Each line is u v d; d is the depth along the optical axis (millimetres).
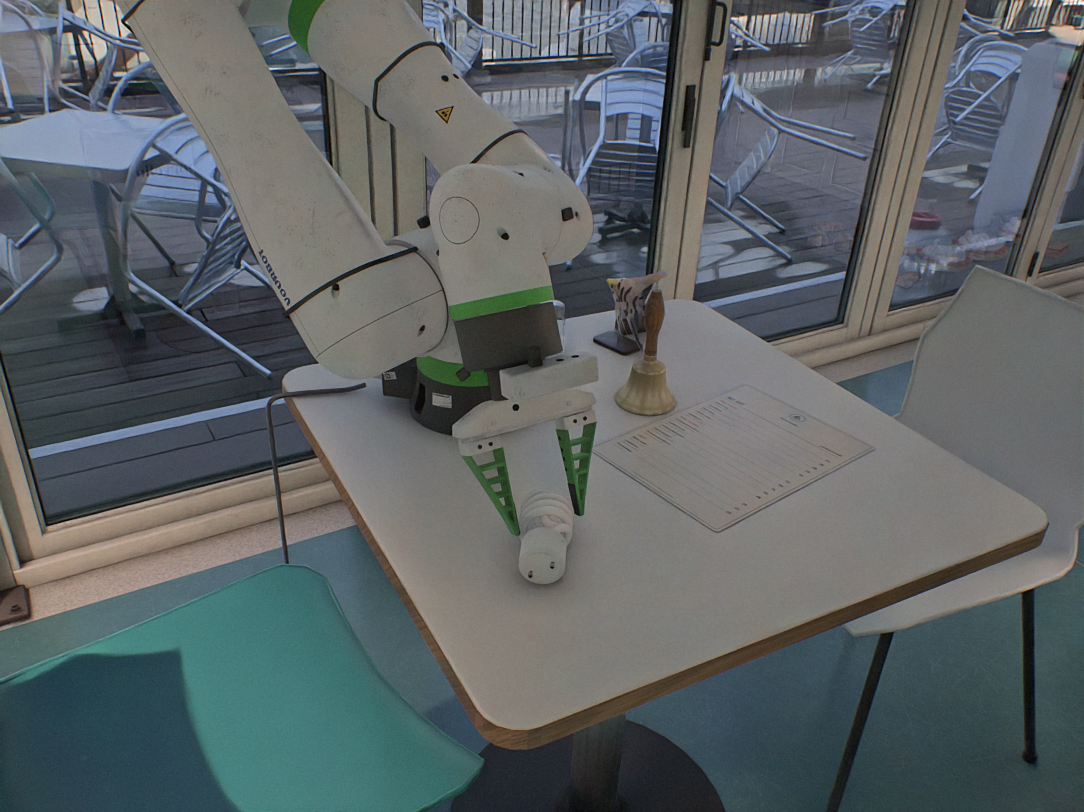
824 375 2978
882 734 1706
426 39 1025
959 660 1882
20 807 965
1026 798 1601
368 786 1015
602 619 862
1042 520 1033
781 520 1011
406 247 1008
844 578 929
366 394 1217
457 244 861
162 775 1041
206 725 1101
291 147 930
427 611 861
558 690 784
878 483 1083
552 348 887
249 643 1203
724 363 1343
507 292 859
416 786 1009
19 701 1084
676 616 870
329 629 1239
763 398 1252
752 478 1079
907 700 1782
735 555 954
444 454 1098
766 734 1694
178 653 1181
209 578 2000
